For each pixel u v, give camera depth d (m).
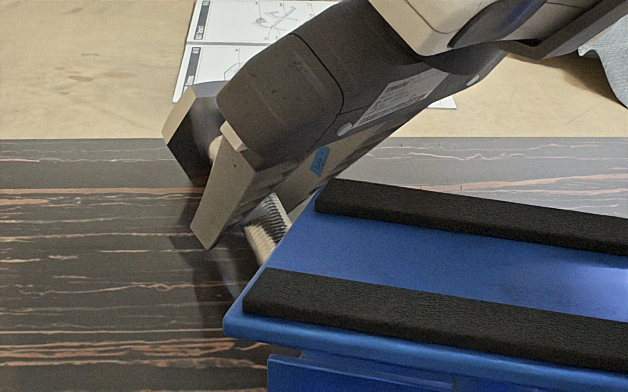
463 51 0.384
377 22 0.388
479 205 0.333
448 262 0.310
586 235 0.318
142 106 0.636
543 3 0.327
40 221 0.500
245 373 0.398
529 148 0.594
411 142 0.596
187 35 0.760
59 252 0.474
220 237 0.468
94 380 0.390
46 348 0.407
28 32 0.759
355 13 0.385
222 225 0.450
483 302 0.282
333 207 0.333
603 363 0.262
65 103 0.637
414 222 0.328
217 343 0.415
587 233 0.319
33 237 0.485
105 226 0.497
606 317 0.285
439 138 0.602
